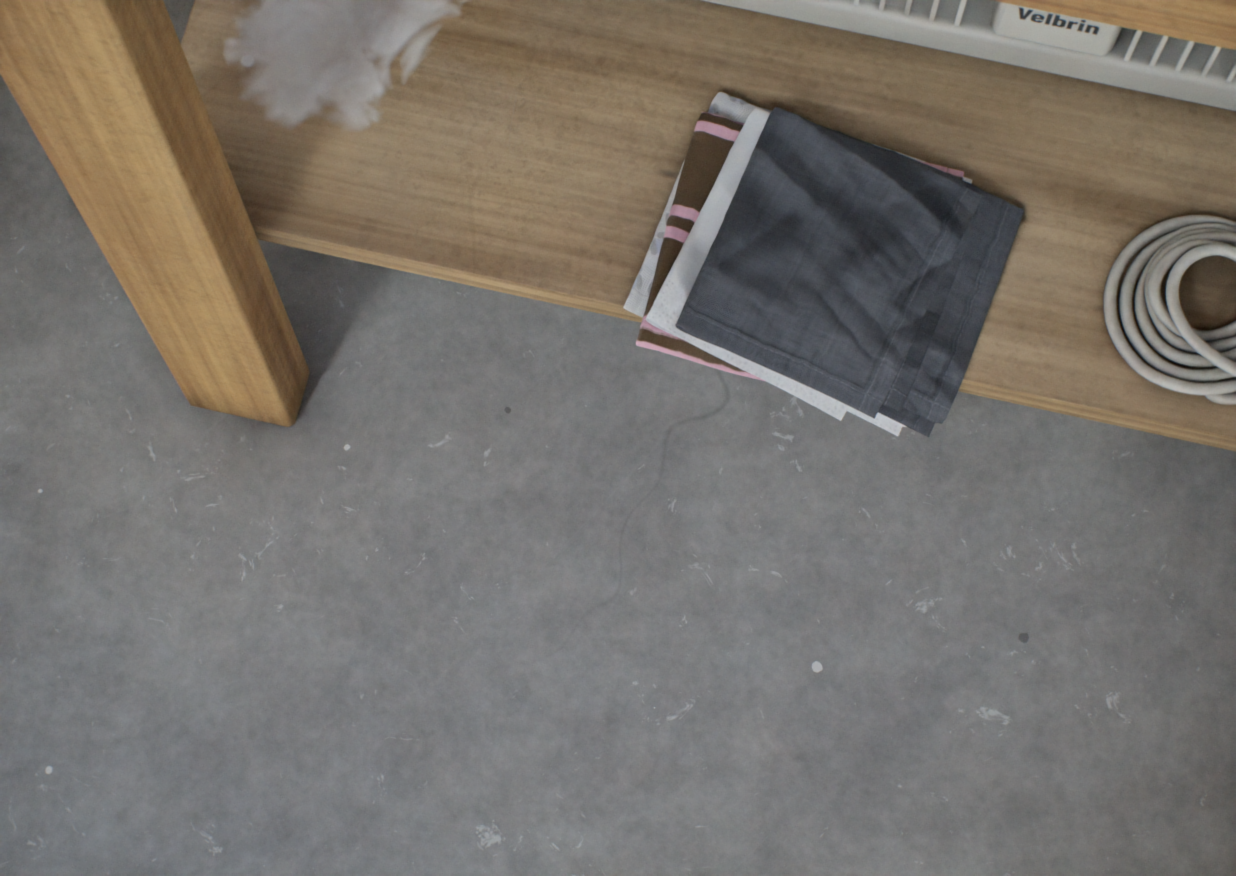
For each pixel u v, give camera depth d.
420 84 1.179
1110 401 1.130
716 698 1.308
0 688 1.309
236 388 1.298
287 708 1.306
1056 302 1.145
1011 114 1.174
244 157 1.167
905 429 1.354
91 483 1.344
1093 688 1.310
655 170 1.165
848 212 1.140
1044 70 1.174
